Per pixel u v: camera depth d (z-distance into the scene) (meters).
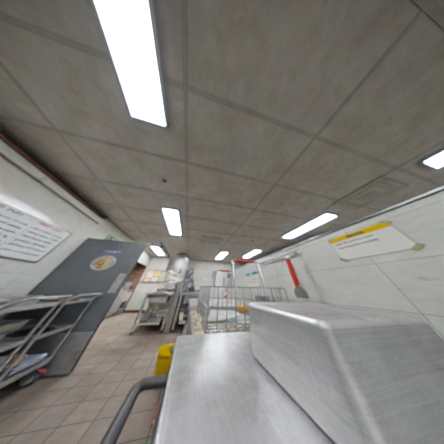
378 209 1.949
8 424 0.746
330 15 0.584
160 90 0.802
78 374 1.175
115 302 3.350
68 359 1.216
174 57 0.701
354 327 0.143
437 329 0.313
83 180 1.543
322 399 0.122
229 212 2.121
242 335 0.362
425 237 0.359
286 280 0.839
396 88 0.789
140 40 0.639
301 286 0.717
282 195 1.709
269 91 0.813
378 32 0.620
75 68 0.745
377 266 0.439
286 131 1.016
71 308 1.460
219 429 0.120
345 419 0.104
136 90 0.803
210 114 0.928
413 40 0.637
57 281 1.592
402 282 0.380
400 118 0.924
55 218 1.552
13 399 0.907
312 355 0.139
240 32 0.628
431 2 0.552
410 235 0.385
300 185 1.538
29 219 1.311
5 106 0.912
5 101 0.887
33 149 1.200
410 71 0.727
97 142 1.128
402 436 0.093
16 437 0.684
